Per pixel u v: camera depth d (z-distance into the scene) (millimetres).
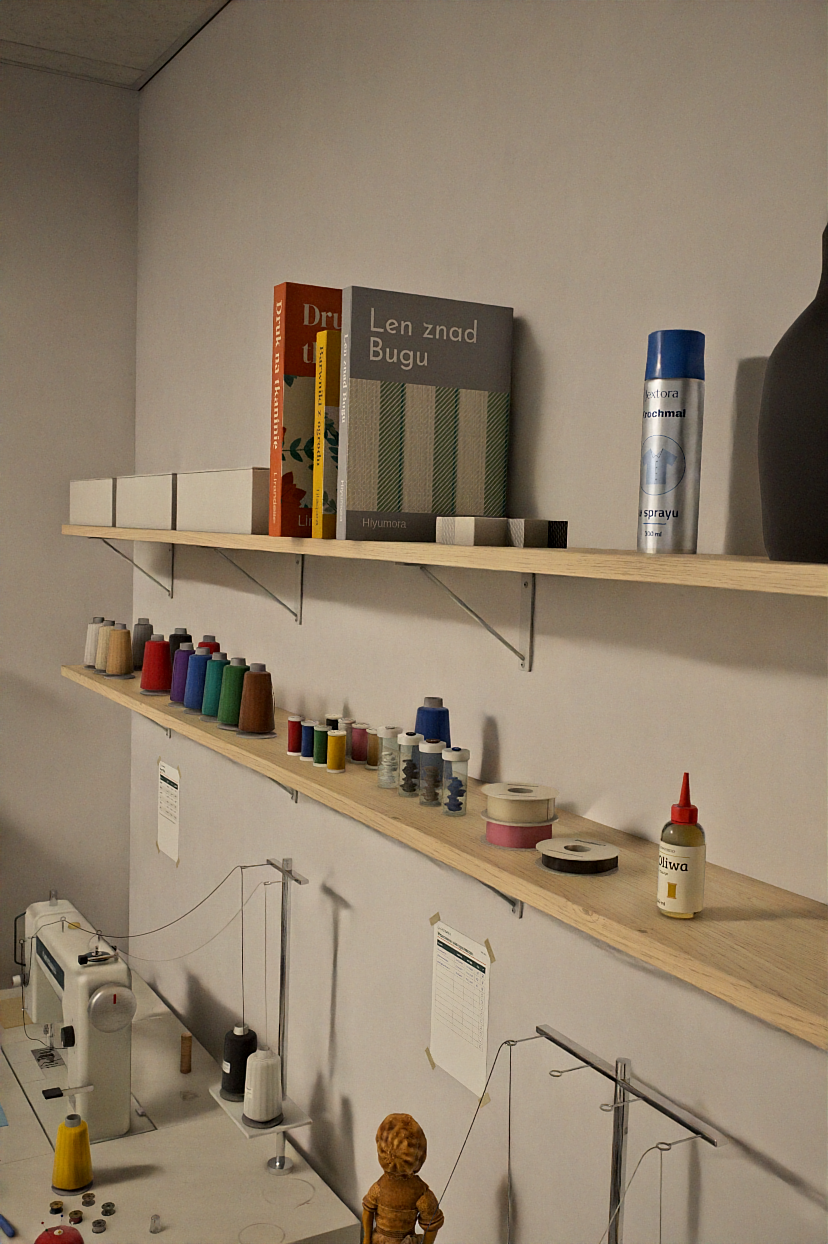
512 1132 1606
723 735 1259
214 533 1919
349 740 1781
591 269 1440
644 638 1365
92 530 2542
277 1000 2283
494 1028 1640
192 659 2143
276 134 2239
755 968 965
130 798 3087
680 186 1305
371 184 1918
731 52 1238
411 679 1826
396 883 1874
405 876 1849
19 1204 1923
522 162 1560
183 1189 1981
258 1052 1954
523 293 1561
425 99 1770
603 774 1431
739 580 933
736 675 1242
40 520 2921
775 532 977
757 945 1020
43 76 2841
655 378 1182
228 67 2442
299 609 2161
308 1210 1931
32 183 2849
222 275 2485
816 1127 1158
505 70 1590
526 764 1568
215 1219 1898
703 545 1281
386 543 1425
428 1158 1799
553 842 1266
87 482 2610
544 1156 1544
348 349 1453
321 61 2070
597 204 1428
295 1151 2111
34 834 2976
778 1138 1200
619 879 1202
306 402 1614
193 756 2672
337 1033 2061
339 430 1476
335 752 1672
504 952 1617
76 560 2971
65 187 2886
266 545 1737
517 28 1566
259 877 2352
